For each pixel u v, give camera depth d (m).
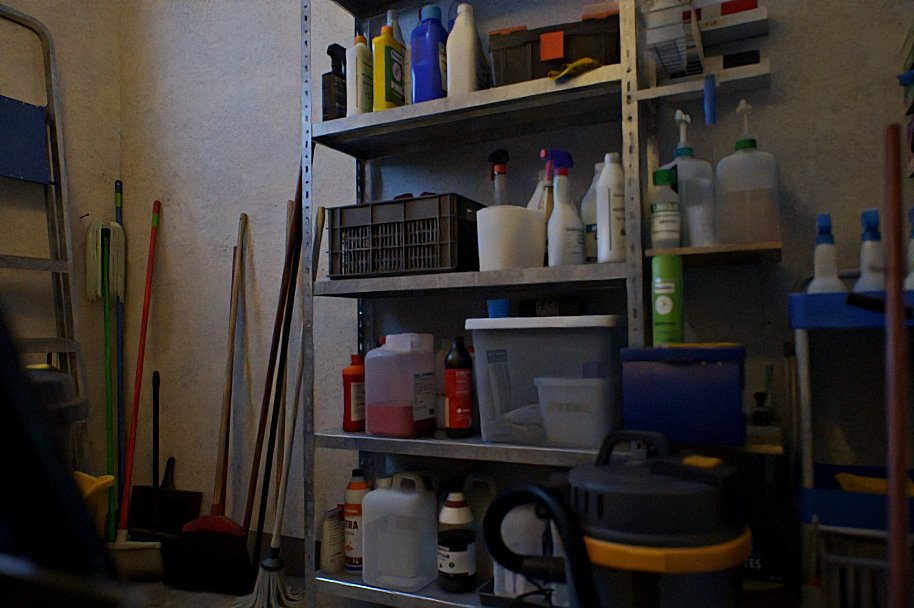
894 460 0.869
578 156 1.942
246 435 2.484
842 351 1.628
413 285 1.797
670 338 1.406
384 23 2.260
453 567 1.776
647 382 1.369
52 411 1.380
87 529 0.507
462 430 1.805
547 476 1.956
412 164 2.195
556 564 1.327
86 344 2.689
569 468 1.927
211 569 2.226
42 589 0.505
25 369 0.472
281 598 2.095
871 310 1.244
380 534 1.830
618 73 1.564
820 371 1.648
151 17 2.787
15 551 1.327
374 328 2.242
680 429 1.337
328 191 2.347
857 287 1.349
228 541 2.245
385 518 1.823
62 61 2.637
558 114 1.920
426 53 1.844
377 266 1.876
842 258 1.634
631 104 1.545
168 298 2.692
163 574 2.254
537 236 1.715
